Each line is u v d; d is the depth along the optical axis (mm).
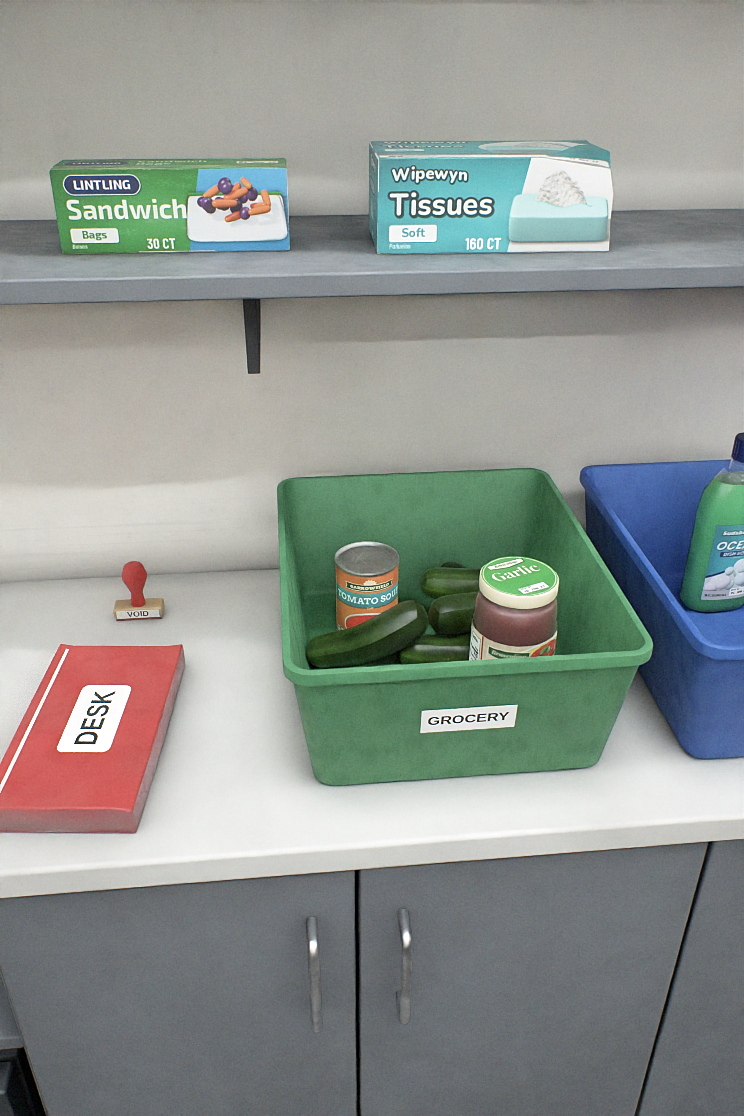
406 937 882
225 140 990
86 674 1009
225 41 944
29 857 828
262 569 1268
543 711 865
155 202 843
